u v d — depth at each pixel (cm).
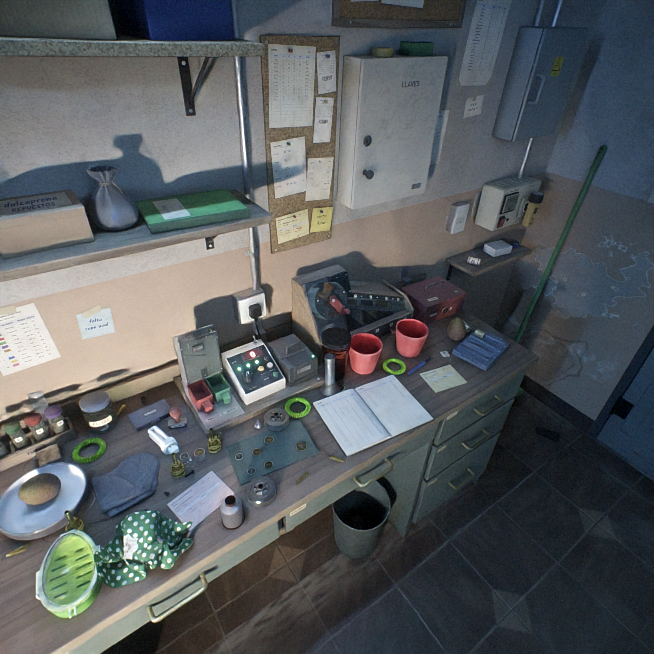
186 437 113.4
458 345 146.3
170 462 107.2
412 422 119.8
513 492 192.6
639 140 164.4
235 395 123.7
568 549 173.7
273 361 126.9
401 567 164.8
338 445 113.0
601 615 155.6
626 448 207.5
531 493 192.7
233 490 101.7
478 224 181.0
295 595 155.7
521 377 151.8
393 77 114.0
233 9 91.0
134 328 117.0
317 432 116.4
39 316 101.4
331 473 106.4
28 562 87.7
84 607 81.0
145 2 70.4
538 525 181.0
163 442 107.6
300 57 104.9
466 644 146.4
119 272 106.9
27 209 79.1
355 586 158.9
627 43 158.7
